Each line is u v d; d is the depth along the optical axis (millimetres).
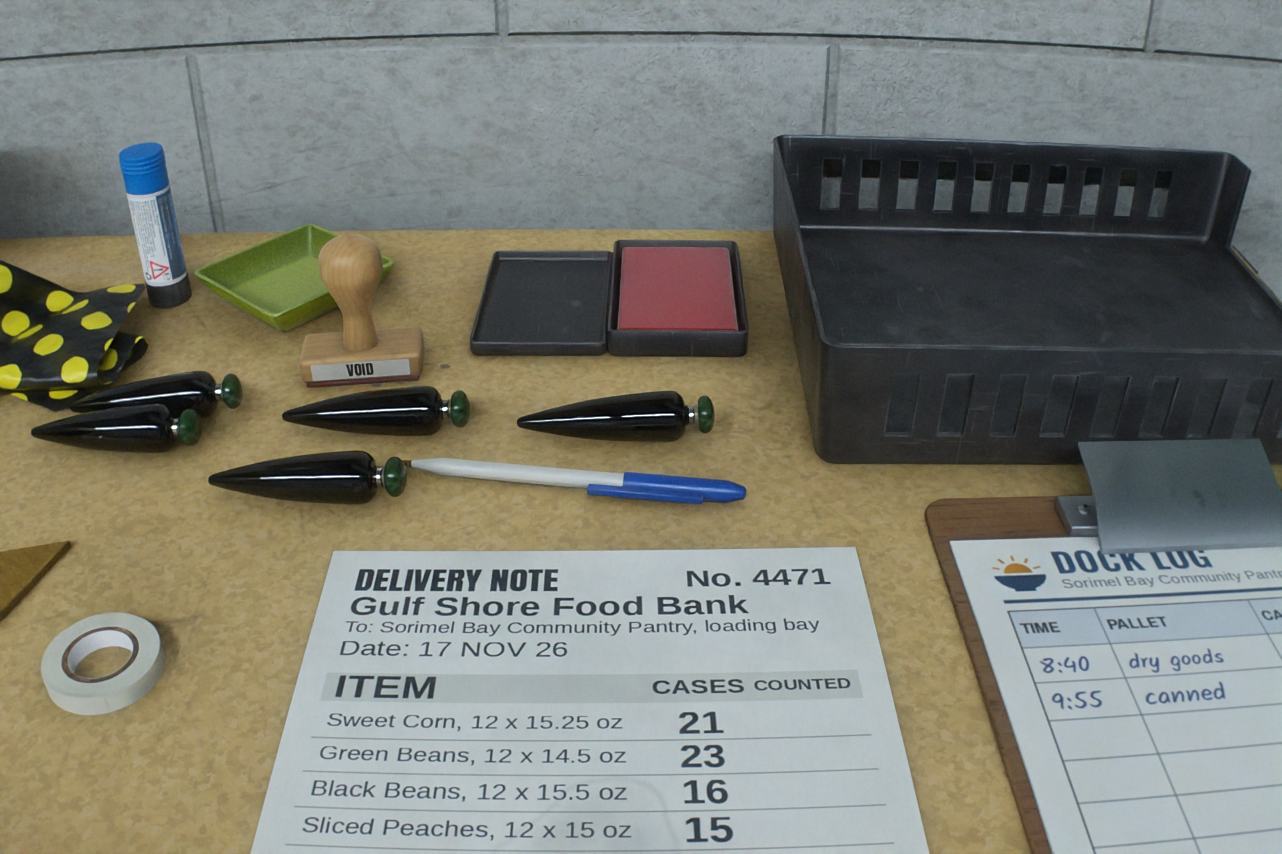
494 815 372
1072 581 455
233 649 438
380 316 658
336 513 509
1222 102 706
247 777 386
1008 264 694
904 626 444
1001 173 710
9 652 434
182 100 738
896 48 703
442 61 720
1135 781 369
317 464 503
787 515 503
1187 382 497
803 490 518
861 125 731
